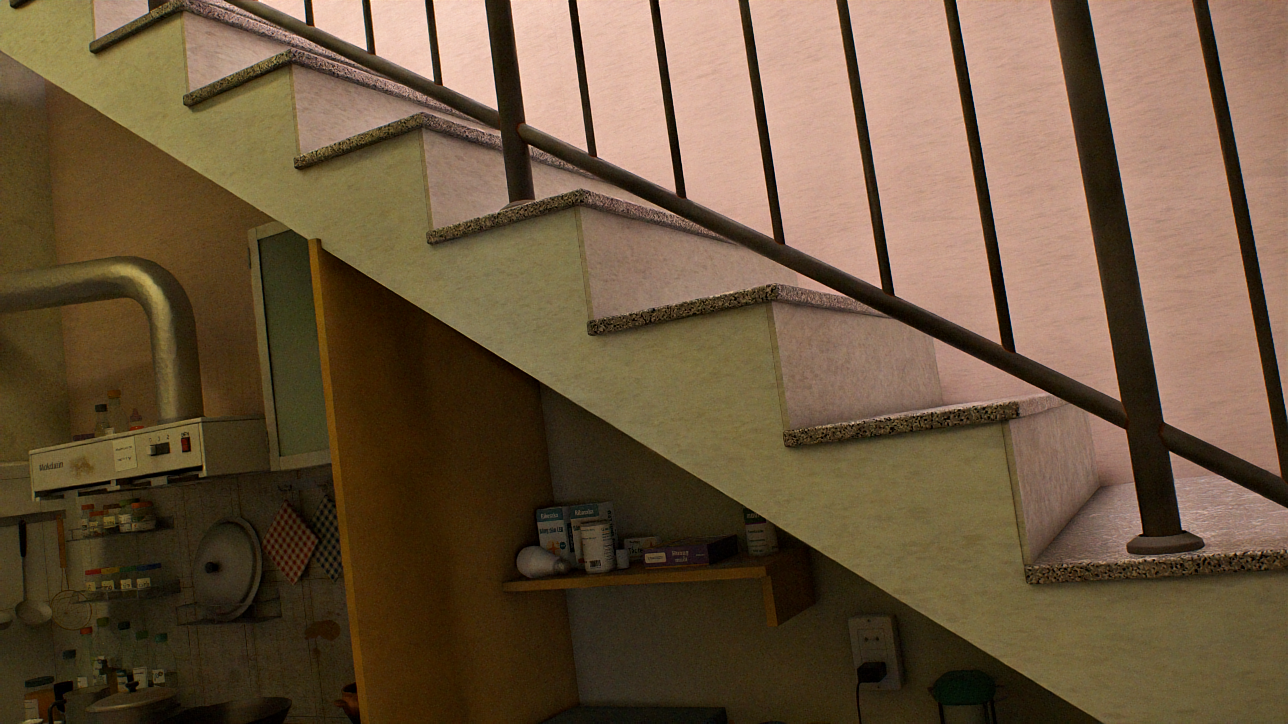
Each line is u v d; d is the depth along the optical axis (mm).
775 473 1270
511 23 1530
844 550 1226
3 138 3363
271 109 1710
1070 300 1913
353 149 1608
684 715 1841
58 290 2866
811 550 1835
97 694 2826
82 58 1972
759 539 1790
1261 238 1762
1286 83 1745
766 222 2210
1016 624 1130
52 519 3294
